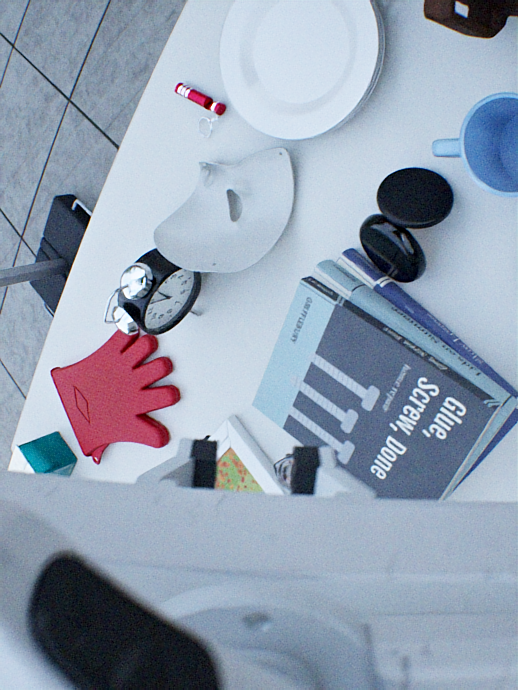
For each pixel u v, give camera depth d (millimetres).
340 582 163
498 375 590
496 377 585
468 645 138
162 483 209
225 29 660
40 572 76
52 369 1043
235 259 710
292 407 675
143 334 906
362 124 622
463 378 561
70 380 1009
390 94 593
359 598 157
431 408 573
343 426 640
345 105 599
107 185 881
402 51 572
